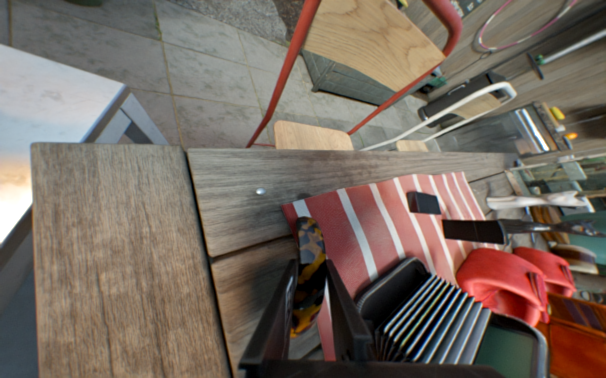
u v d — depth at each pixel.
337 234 0.135
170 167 0.094
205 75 0.894
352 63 0.367
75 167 0.076
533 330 0.106
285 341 0.057
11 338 0.296
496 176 0.478
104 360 0.065
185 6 0.961
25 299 0.314
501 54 2.002
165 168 0.093
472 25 2.154
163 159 0.093
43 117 0.167
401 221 0.183
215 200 0.100
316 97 1.309
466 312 0.115
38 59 0.177
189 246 0.088
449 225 0.219
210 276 0.094
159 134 0.328
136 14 0.809
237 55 1.042
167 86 0.781
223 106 0.893
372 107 1.715
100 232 0.074
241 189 0.110
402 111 2.070
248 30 1.156
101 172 0.080
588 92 1.605
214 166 0.106
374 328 0.115
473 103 0.640
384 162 0.206
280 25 1.355
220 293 0.089
